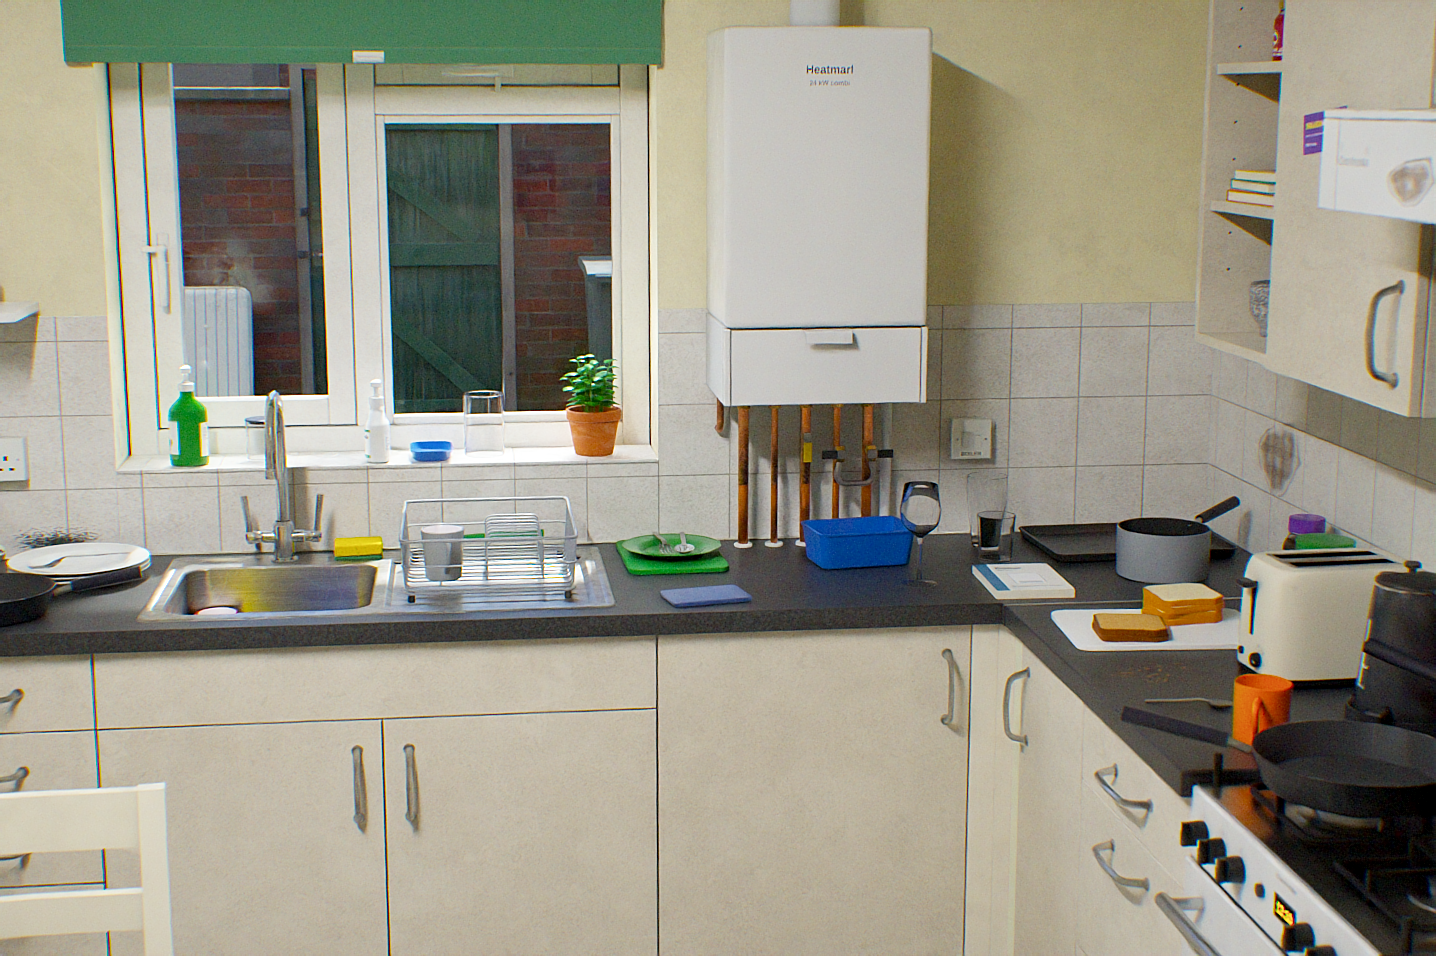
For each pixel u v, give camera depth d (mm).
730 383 3903
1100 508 4319
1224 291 3552
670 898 3754
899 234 3853
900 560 3986
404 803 3656
